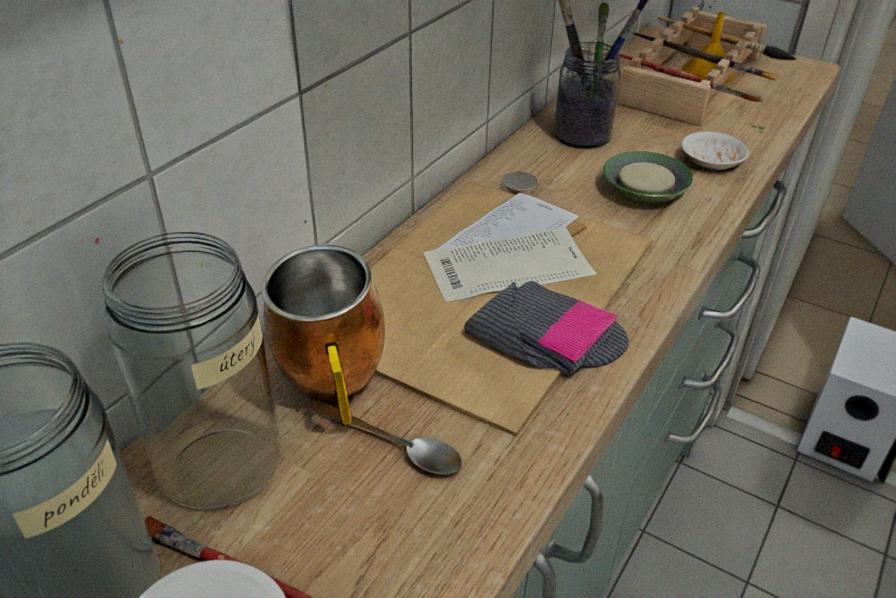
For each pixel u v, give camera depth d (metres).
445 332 0.696
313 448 0.602
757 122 1.015
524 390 0.644
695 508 1.603
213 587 0.428
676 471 1.676
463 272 0.756
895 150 2.178
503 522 0.553
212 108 0.559
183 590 0.426
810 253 2.274
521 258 0.771
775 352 1.956
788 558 1.518
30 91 0.442
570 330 0.675
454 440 0.609
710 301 1.151
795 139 0.993
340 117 0.686
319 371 0.590
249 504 0.562
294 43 0.608
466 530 0.548
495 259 0.769
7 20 0.418
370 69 0.698
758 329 1.785
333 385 0.605
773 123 1.013
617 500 1.069
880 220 2.268
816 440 1.672
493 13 0.847
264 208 0.643
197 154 0.562
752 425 1.772
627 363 0.675
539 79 1.002
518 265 0.763
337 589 0.513
